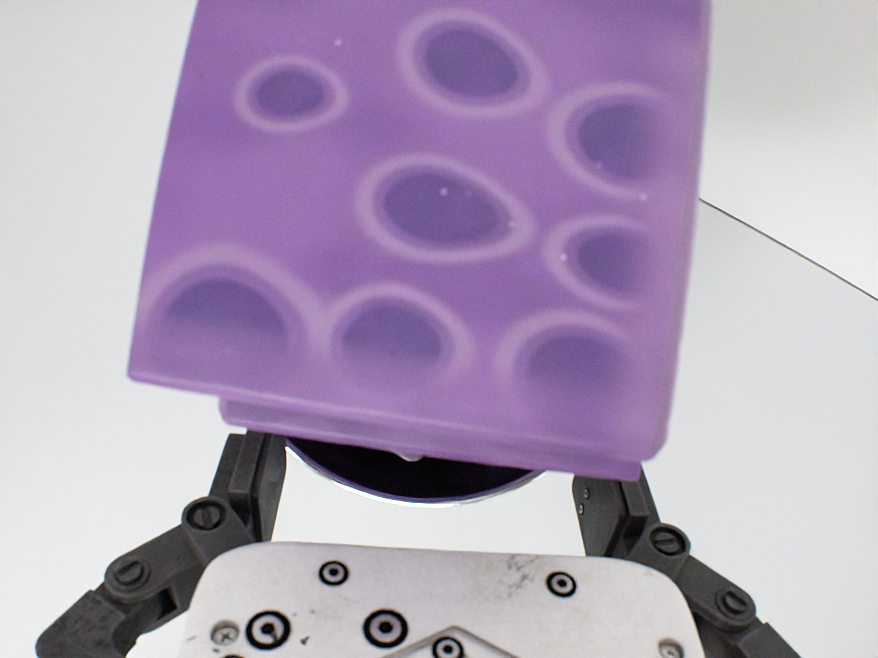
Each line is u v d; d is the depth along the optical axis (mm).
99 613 134
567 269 85
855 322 386
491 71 86
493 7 86
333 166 86
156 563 145
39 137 405
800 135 263
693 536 385
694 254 390
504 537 389
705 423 387
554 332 85
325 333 85
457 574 129
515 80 86
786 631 381
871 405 384
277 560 127
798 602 382
